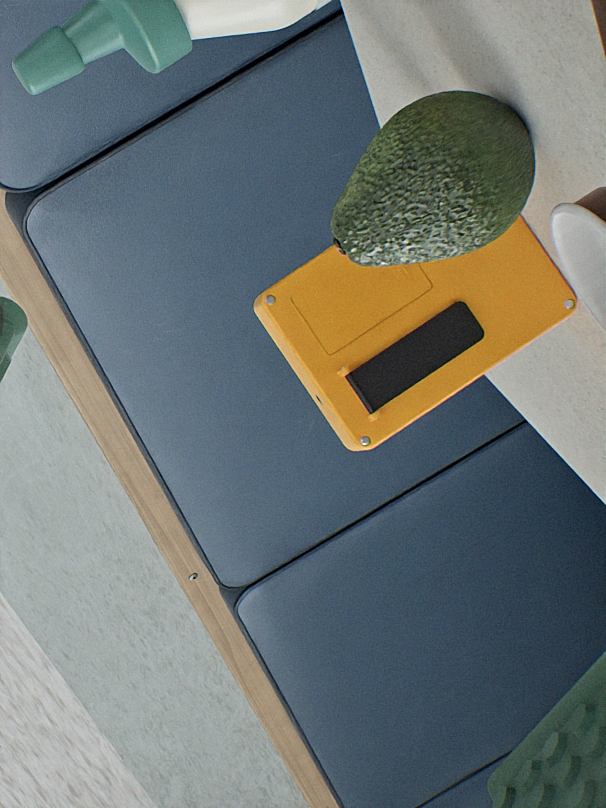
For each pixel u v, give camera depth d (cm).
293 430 188.3
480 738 244.5
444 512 207.7
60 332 172.4
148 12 60.0
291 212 167.8
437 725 238.1
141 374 174.6
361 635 217.7
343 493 198.2
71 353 174.7
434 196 86.7
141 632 209.0
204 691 221.8
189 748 228.1
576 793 16.4
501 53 86.6
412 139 87.2
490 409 198.3
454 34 90.6
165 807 234.0
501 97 90.0
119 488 191.9
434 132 86.9
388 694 228.7
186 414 180.5
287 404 185.3
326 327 97.1
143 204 160.3
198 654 216.5
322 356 97.0
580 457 114.5
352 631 216.4
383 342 97.1
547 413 115.3
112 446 185.4
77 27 61.3
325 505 198.4
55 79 61.5
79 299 165.3
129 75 150.6
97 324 168.2
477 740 244.6
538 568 222.8
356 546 205.9
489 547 215.8
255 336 176.9
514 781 17.8
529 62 84.2
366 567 208.9
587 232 66.8
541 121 87.1
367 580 210.7
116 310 167.7
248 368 179.5
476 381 194.2
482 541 214.4
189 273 168.0
